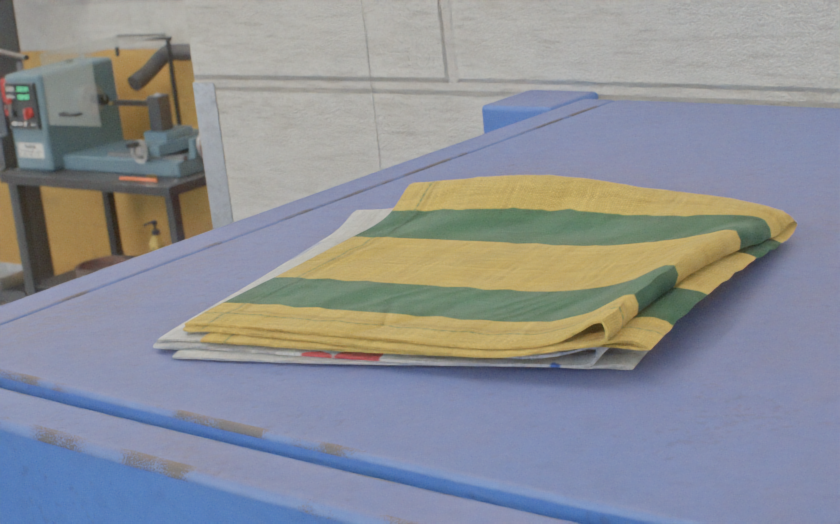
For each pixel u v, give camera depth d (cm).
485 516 33.8
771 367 39.7
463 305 44.8
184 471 38.3
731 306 44.8
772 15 74.1
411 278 48.1
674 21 77.7
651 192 52.0
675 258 43.3
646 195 51.9
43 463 42.2
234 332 45.2
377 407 40.1
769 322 43.1
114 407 43.1
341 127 94.0
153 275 55.3
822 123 68.0
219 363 45.0
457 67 87.3
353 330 43.7
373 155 93.0
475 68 86.5
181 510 38.7
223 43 98.5
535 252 49.4
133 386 43.8
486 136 72.9
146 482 39.3
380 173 67.6
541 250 49.6
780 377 38.9
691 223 49.5
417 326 43.4
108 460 40.1
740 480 33.3
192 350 45.8
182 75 642.1
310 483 36.6
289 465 37.8
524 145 70.0
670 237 48.2
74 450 41.0
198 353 45.5
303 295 47.6
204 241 59.3
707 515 31.9
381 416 39.5
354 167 94.2
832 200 55.1
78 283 55.4
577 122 73.9
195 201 658.0
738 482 33.2
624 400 38.7
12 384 46.2
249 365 44.5
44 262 691.5
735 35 75.7
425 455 36.7
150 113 595.8
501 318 43.2
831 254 48.7
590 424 37.4
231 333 45.5
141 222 684.8
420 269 49.0
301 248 56.6
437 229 53.5
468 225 53.4
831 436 35.0
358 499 35.4
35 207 685.1
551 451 36.1
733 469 33.9
